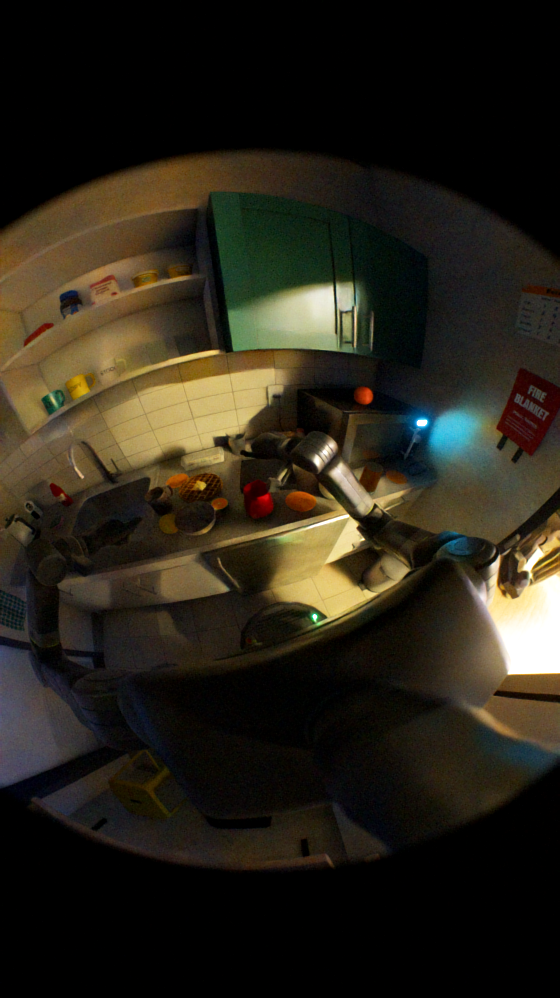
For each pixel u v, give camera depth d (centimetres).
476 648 5.2
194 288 23.2
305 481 73.0
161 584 83.5
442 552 17.8
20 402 22.5
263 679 7.5
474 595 8.2
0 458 38.9
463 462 53.8
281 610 98.9
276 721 5.3
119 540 34.8
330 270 15.1
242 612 121.0
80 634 80.4
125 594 85.4
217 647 103.5
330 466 34.8
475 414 38.0
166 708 5.6
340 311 29.1
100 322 23.4
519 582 63.2
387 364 66.2
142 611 120.2
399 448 70.6
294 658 8.5
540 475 18.3
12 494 58.0
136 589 82.4
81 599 80.8
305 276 18.0
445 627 7.5
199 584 94.5
